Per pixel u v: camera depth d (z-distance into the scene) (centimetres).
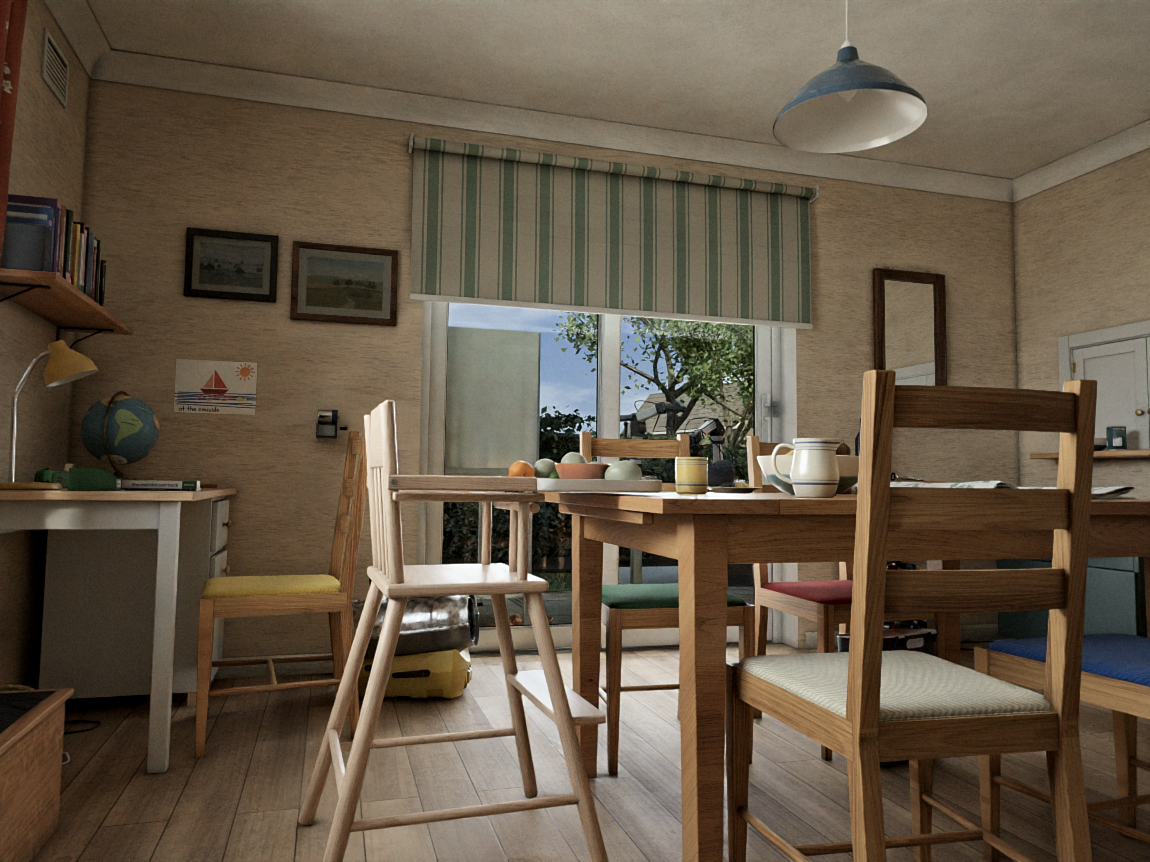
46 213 228.1
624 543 188.4
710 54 310.8
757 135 382.4
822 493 164.1
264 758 226.9
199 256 323.8
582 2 278.2
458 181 353.1
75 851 169.3
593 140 374.8
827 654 156.6
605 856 155.0
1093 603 335.6
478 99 350.0
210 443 321.8
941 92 338.3
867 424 116.8
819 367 402.0
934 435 418.6
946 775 220.7
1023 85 331.5
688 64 318.4
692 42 302.5
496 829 182.7
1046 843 179.3
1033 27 289.6
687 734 150.7
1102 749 244.4
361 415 338.7
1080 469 123.0
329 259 337.9
